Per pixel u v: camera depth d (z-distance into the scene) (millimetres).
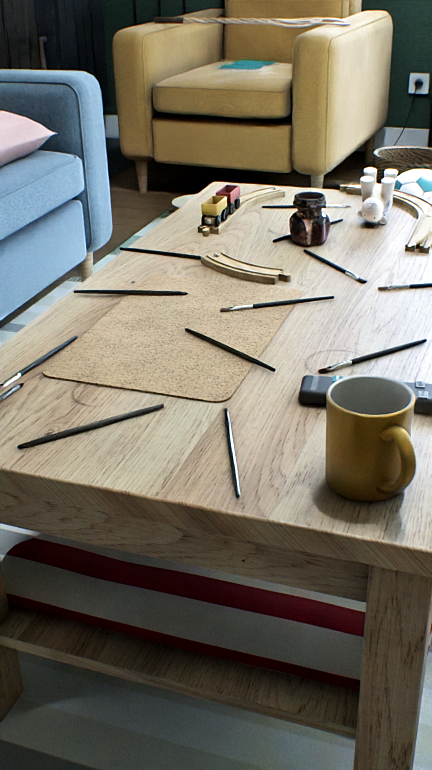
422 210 1595
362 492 817
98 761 1083
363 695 892
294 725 1124
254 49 3533
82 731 1125
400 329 1166
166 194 3351
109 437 943
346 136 3088
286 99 2936
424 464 879
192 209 1676
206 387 1031
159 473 879
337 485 830
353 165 3663
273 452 907
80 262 2432
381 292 1282
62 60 3622
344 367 1073
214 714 1143
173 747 1099
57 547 1190
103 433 950
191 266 1400
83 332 1187
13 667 1149
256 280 1330
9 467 896
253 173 3591
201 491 849
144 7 3927
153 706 1158
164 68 3192
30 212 1976
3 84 2203
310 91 2869
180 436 940
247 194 1724
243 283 1321
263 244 1485
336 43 2827
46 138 2089
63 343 1144
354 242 1481
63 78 2158
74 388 1044
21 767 1078
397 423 784
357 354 1103
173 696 1172
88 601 1093
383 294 1275
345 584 860
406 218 1590
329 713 966
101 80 3958
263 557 880
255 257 1429
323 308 1236
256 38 3519
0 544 1472
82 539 958
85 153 2223
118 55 3091
